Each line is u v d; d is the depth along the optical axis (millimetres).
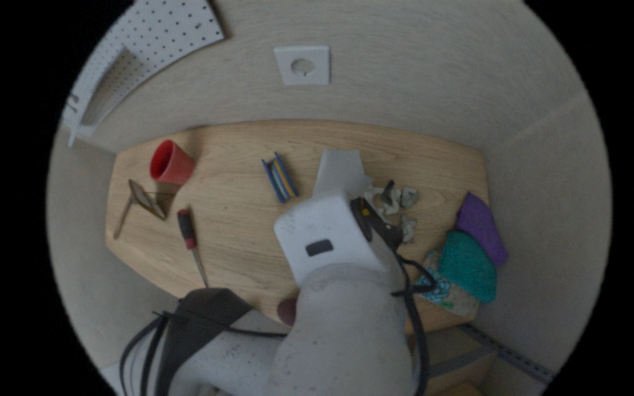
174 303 880
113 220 346
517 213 258
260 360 87
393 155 362
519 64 76
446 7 67
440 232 340
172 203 352
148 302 613
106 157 330
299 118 377
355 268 110
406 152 363
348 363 55
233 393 66
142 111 230
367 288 96
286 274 332
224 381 66
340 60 204
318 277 114
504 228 301
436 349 444
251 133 371
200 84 223
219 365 70
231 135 372
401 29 128
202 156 367
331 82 256
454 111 262
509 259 265
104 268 308
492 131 271
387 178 355
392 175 356
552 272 117
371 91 268
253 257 336
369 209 261
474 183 354
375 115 341
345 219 110
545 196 165
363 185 320
